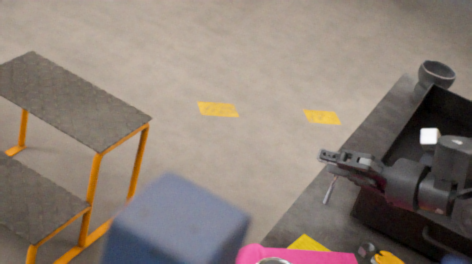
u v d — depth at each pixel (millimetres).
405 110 1972
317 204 1572
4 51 3413
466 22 4990
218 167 3123
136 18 3951
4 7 3716
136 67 3576
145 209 358
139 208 358
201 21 4099
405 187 1214
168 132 3231
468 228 1148
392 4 4927
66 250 2561
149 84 3488
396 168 1229
